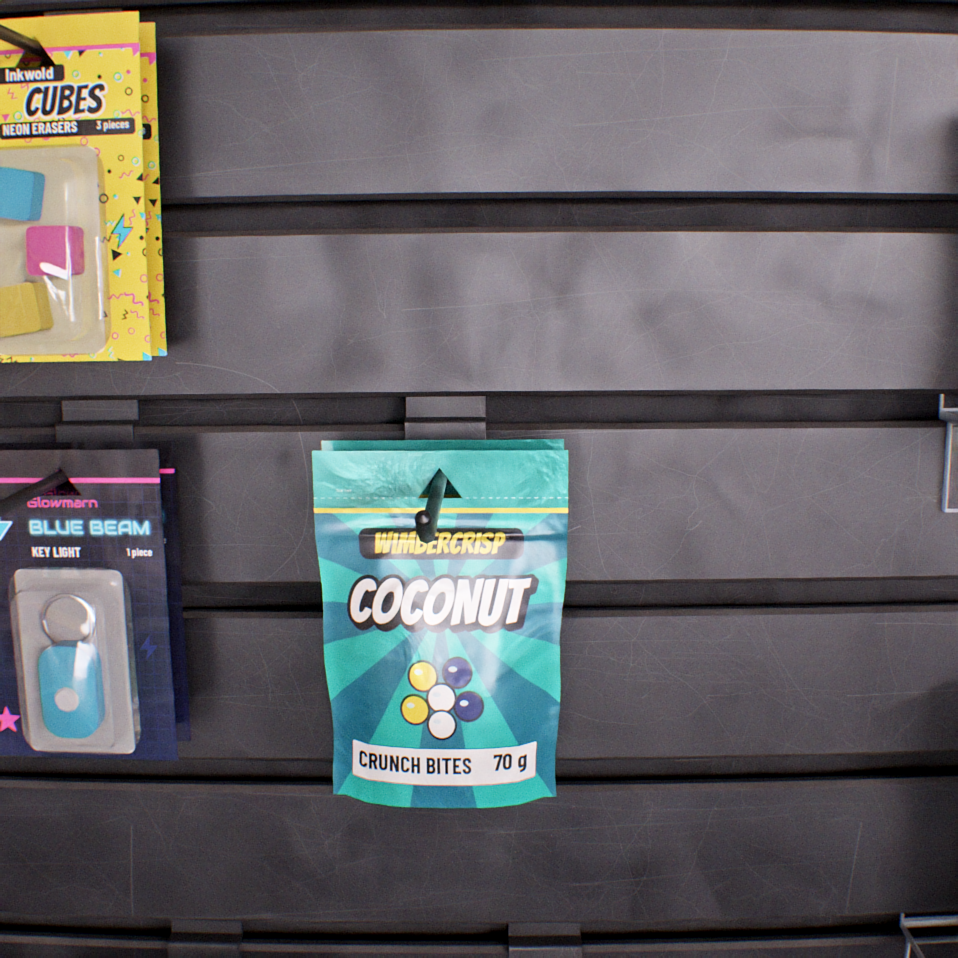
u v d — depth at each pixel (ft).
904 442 1.524
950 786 1.605
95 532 1.411
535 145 1.465
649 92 1.453
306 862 1.634
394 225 1.536
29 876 1.644
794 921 1.700
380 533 1.378
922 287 1.489
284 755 1.606
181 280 1.498
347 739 1.425
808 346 1.504
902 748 1.596
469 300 1.499
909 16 1.482
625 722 1.593
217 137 1.467
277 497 1.545
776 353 1.506
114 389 1.523
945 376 1.509
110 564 1.417
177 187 1.478
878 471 1.531
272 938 1.713
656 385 1.515
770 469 1.532
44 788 1.620
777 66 1.445
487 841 1.625
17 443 1.452
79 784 1.623
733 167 1.467
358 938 1.711
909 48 1.439
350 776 1.431
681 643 1.573
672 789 1.610
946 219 1.525
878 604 1.578
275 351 1.513
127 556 1.414
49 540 1.415
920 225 1.527
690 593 1.615
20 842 1.635
